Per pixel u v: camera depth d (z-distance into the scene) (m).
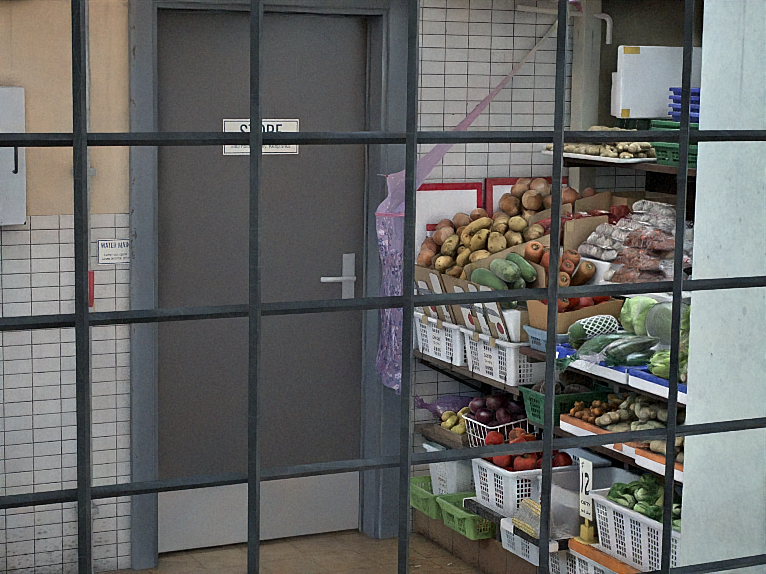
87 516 0.447
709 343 0.975
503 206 6.003
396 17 5.934
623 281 5.370
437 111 6.093
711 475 0.979
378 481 6.181
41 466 5.594
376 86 6.005
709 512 0.983
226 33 5.791
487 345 5.565
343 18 5.985
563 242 5.724
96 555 5.728
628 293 0.523
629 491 4.936
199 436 5.954
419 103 6.055
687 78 0.516
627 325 5.113
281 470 0.476
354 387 6.212
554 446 0.517
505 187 6.238
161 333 5.835
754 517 0.944
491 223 5.701
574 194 6.017
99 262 5.584
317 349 6.121
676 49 6.012
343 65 6.010
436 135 0.484
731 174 0.949
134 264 5.616
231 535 6.064
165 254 5.801
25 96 5.398
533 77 6.259
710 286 0.537
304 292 6.065
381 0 5.898
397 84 5.973
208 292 5.894
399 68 5.967
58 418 5.598
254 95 0.452
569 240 5.728
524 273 5.454
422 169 6.037
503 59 6.189
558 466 5.395
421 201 6.087
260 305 0.462
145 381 5.692
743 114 0.936
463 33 6.097
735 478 0.958
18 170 5.300
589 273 5.568
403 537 0.493
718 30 0.954
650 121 6.050
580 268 5.576
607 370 4.838
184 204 5.807
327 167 6.037
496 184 6.222
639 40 6.453
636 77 5.950
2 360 5.484
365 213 6.115
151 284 5.653
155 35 5.556
